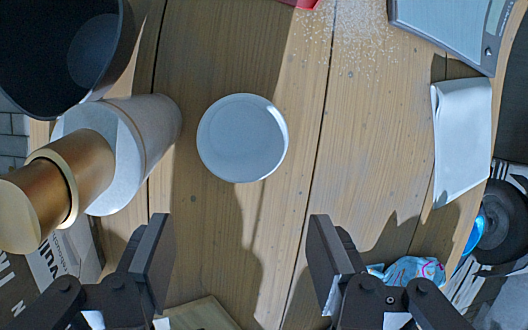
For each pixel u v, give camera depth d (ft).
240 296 1.037
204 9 0.742
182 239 0.932
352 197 0.987
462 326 0.165
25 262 0.406
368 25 0.824
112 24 0.688
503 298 3.602
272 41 0.801
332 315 0.264
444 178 1.025
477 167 1.057
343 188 0.971
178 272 0.967
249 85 0.829
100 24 0.678
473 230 3.677
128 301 0.199
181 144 0.846
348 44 0.835
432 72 0.905
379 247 1.077
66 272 0.572
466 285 5.788
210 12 0.748
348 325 0.192
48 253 0.497
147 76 0.772
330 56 0.851
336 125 0.904
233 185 0.907
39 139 0.746
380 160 0.965
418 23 0.771
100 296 0.211
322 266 0.300
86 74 0.718
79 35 0.671
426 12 0.761
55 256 0.530
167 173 0.863
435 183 1.039
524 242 3.066
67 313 0.168
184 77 0.792
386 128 0.935
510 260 3.269
